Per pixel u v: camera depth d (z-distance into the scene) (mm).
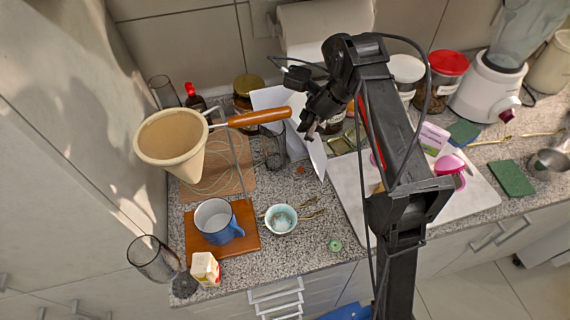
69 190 399
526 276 1433
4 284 521
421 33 896
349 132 863
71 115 411
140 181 611
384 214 385
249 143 862
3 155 327
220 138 872
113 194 483
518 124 871
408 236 429
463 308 1360
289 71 558
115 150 526
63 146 377
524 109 908
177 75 805
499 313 1341
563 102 922
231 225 617
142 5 648
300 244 674
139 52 729
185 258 663
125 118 604
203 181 782
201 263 550
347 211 708
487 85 798
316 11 659
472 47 993
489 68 787
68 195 407
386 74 423
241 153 835
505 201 720
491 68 783
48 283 604
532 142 828
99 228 490
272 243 677
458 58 810
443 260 1044
